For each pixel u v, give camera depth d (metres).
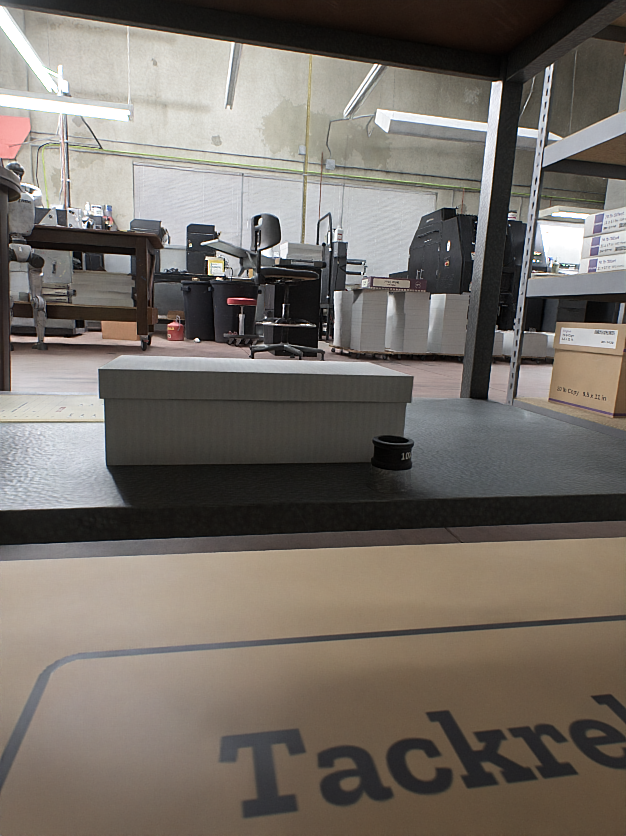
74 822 0.086
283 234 9.559
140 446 0.543
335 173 9.509
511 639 0.142
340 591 0.162
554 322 6.731
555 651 0.137
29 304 4.197
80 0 0.882
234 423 0.559
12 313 3.880
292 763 0.099
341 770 0.098
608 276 1.473
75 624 0.139
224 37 0.938
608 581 0.177
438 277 7.169
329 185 9.558
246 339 5.819
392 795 0.094
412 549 0.194
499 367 4.474
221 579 0.166
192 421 0.549
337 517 0.472
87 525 0.429
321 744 0.104
